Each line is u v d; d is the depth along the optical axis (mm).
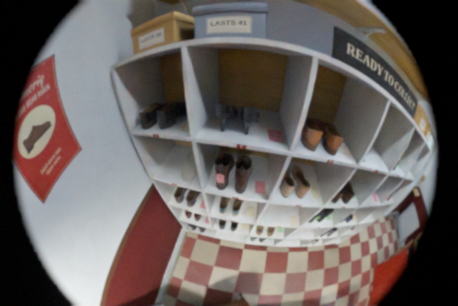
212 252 1379
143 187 774
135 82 502
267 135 525
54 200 168
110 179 499
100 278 265
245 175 629
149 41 291
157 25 249
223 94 711
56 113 165
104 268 330
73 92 219
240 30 251
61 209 195
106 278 304
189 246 1420
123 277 445
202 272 1172
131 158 646
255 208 1012
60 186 210
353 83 386
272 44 246
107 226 448
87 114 321
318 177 767
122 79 417
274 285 1001
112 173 512
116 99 460
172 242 1217
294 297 809
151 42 294
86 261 234
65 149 236
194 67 374
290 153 455
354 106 413
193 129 483
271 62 535
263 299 872
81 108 283
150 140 735
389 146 350
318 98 580
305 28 365
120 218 555
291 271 1108
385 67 120
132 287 484
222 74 634
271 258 1287
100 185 434
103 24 177
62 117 199
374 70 159
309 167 863
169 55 590
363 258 839
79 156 312
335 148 414
